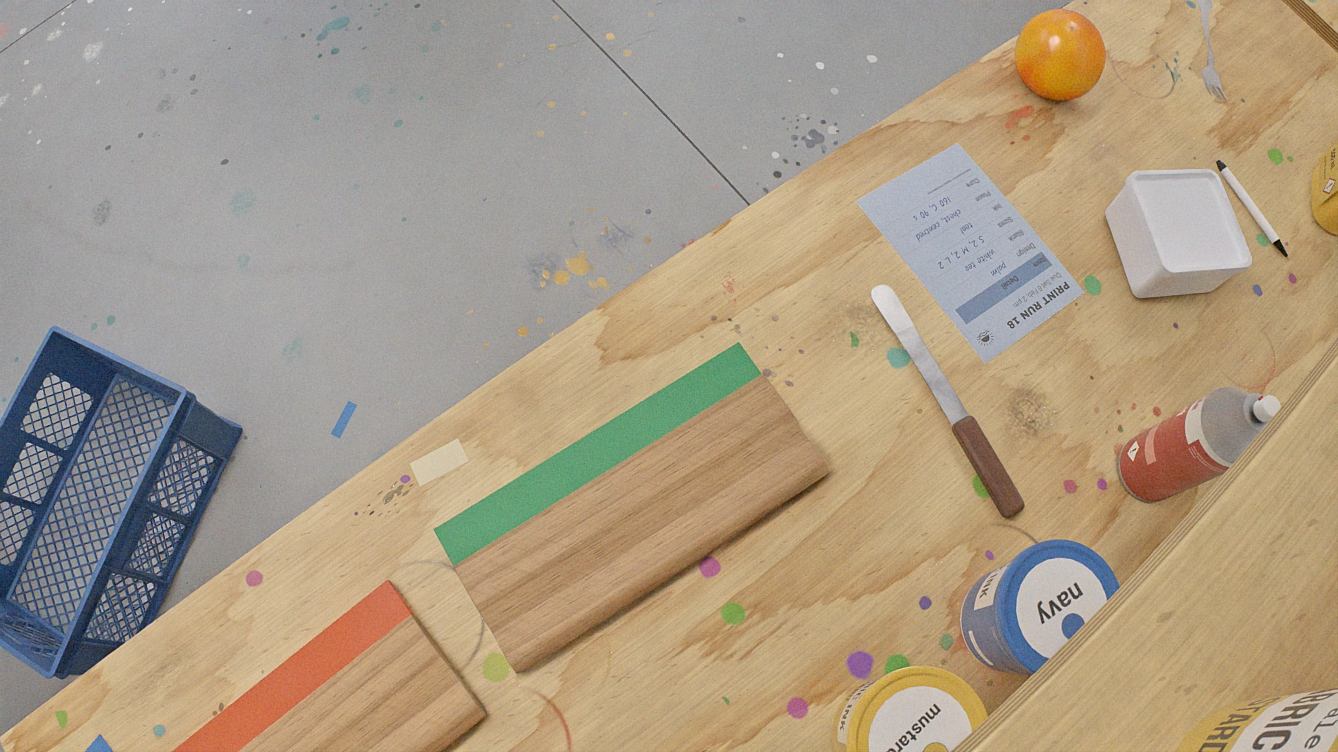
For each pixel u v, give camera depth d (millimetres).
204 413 1547
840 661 683
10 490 1654
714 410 733
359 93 1983
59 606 1570
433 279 1806
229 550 1613
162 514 1506
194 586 1588
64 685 1515
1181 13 926
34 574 1592
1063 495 726
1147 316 784
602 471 721
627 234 1836
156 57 2056
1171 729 272
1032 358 770
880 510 725
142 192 1905
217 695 674
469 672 683
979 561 708
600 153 1908
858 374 766
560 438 749
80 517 1635
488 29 2043
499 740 664
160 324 1783
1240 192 826
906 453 741
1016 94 874
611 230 1840
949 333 779
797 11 2054
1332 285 797
